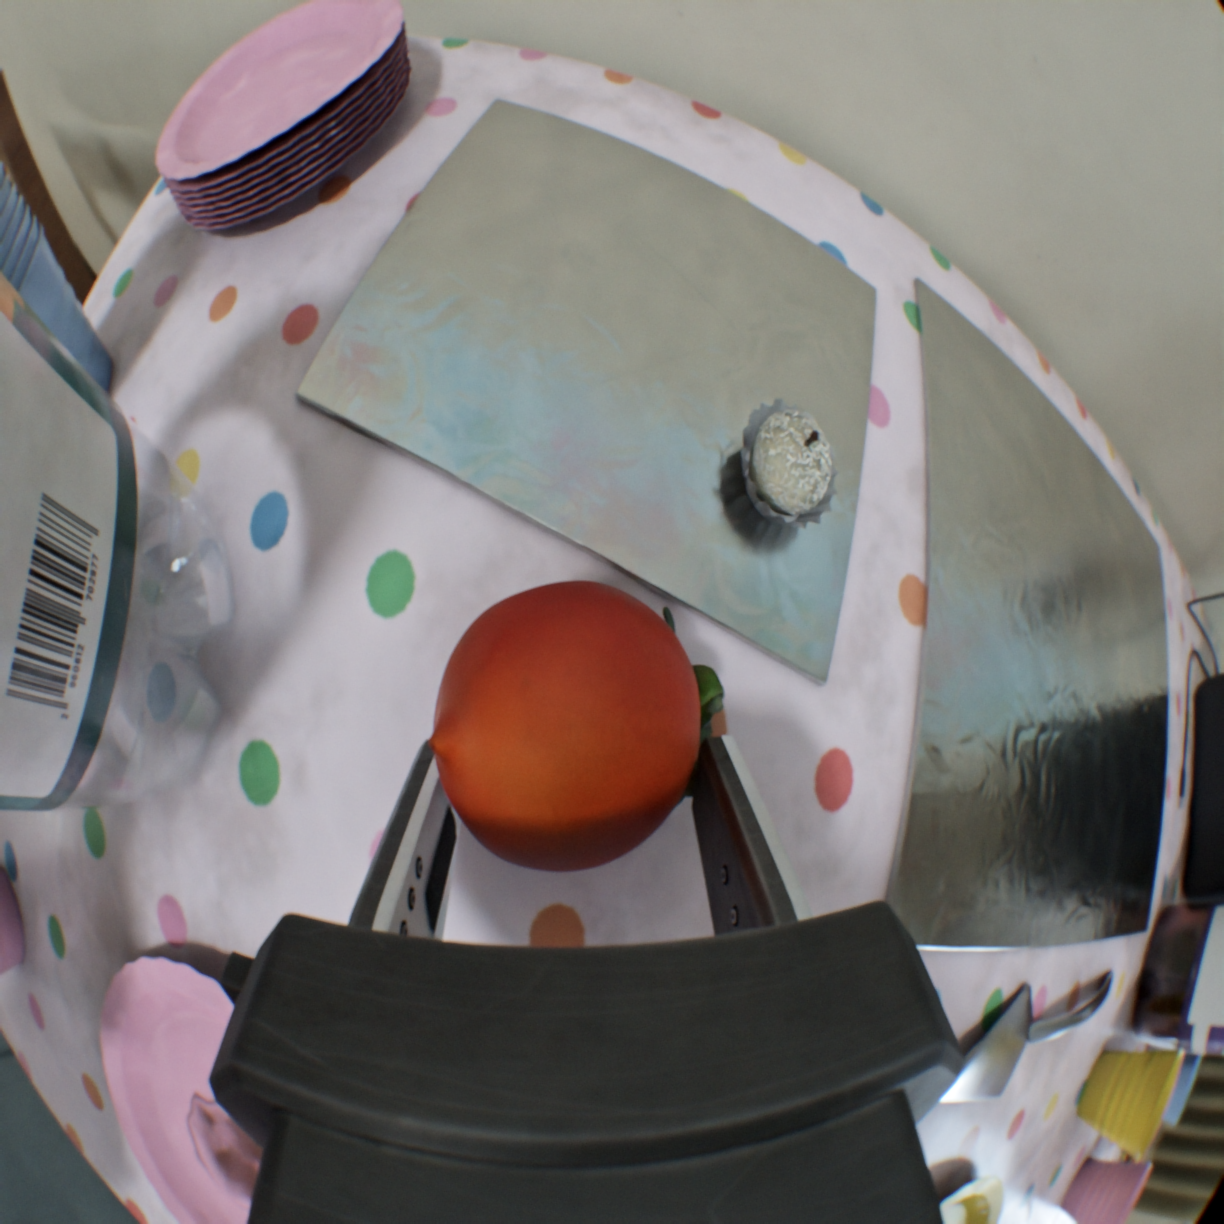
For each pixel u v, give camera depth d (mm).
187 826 131
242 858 133
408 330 172
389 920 71
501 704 88
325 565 155
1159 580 209
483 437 166
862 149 220
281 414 164
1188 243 85
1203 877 133
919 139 193
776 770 157
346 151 181
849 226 216
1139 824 165
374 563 157
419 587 157
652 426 173
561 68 221
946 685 166
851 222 218
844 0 150
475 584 159
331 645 151
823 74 193
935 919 147
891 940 53
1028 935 147
